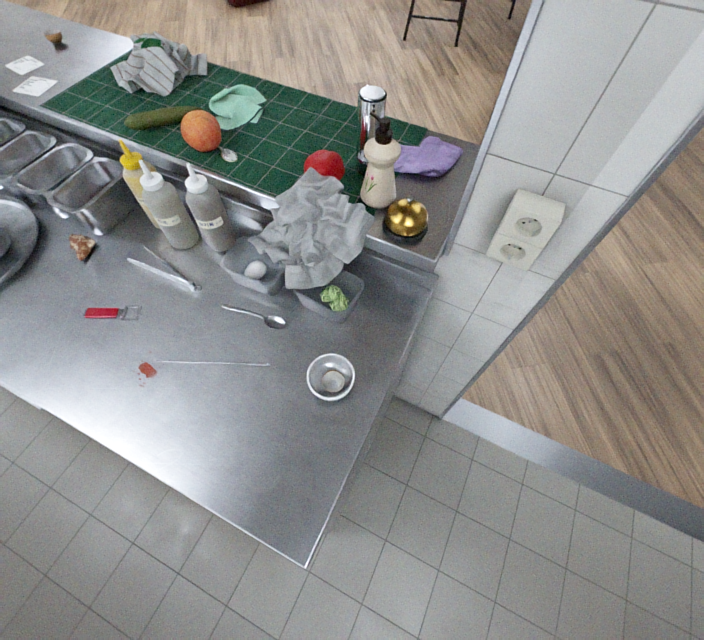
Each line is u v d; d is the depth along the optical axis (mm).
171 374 728
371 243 737
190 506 1358
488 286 772
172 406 696
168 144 851
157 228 920
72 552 1280
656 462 1466
